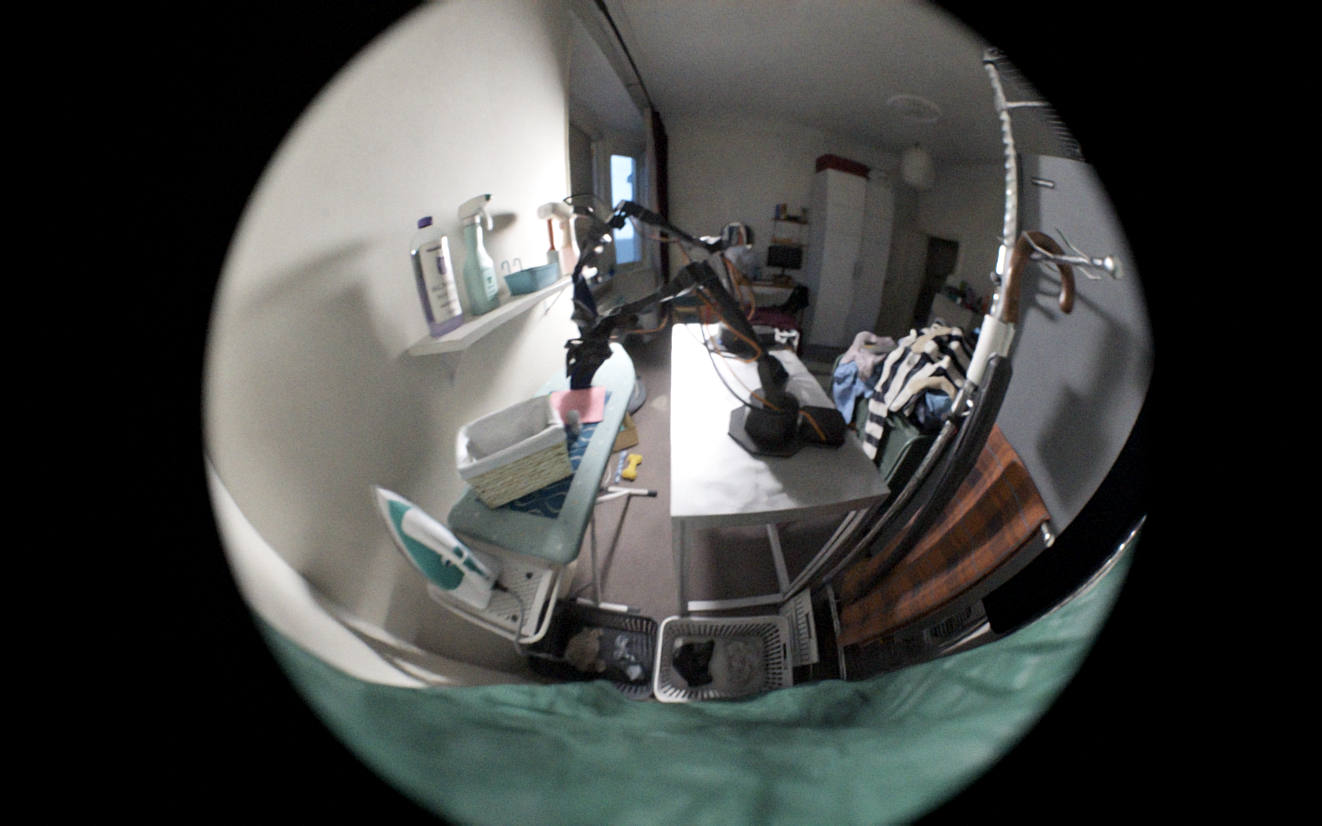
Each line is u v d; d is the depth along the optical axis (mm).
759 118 2076
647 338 3395
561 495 534
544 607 786
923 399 853
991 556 167
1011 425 218
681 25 548
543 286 654
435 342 368
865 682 148
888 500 1156
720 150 2526
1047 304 119
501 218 587
